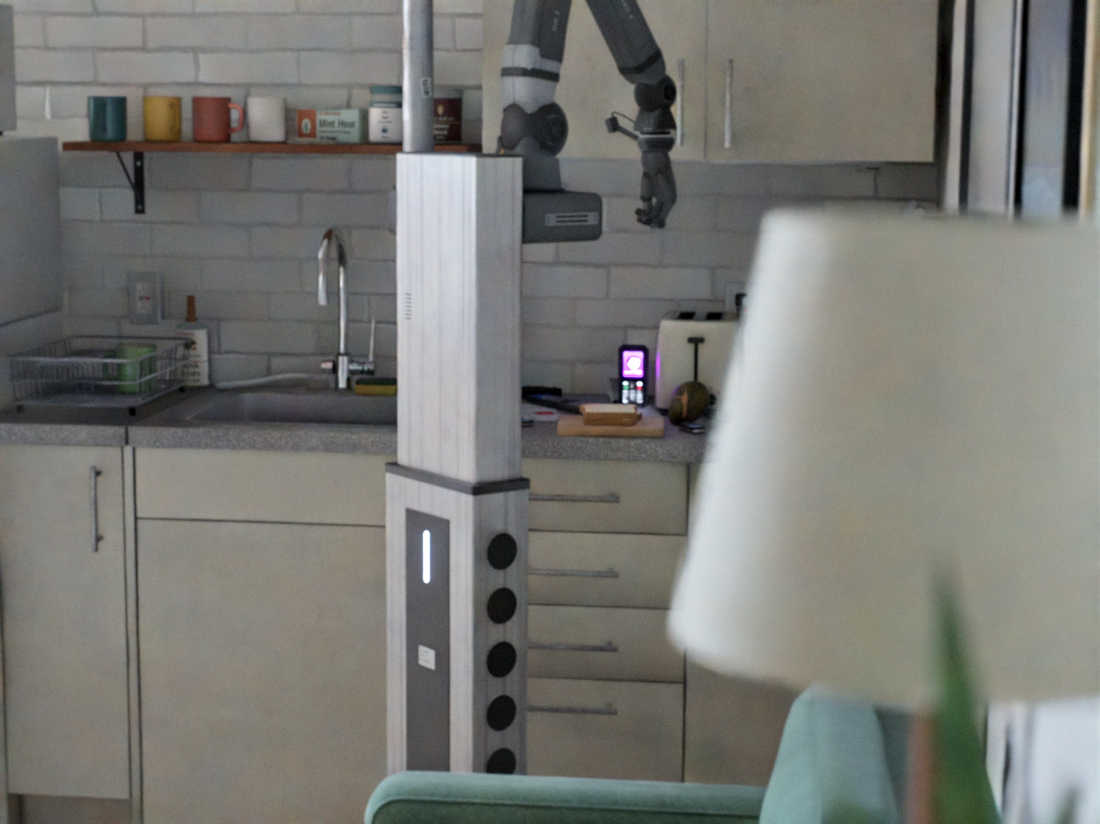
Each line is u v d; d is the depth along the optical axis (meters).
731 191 4.305
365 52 4.353
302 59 4.372
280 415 4.330
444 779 2.815
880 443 0.709
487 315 3.273
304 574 3.924
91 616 3.999
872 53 3.897
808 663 0.716
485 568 3.315
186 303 4.482
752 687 3.862
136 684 4.008
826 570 0.715
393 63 4.350
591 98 3.973
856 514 0.711
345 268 4.338
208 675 3.977
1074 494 0.703
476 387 3.280
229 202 4.437
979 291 0.704
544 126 3.373
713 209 4.315
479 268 3.252
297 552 3.919
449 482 3.330
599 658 3.889
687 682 3.875
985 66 3.294
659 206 3.639
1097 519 0.706
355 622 3.926
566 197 3.361
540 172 3.371
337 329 4.450
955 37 3.836
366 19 4.343
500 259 3.275
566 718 3.914
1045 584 0.699
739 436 0.761
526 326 4.399
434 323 3.358
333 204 4.410
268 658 3.957
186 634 3.970
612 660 3.886
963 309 0.704
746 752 3.882
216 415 4.182
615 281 4.362
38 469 3.967
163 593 3.963
